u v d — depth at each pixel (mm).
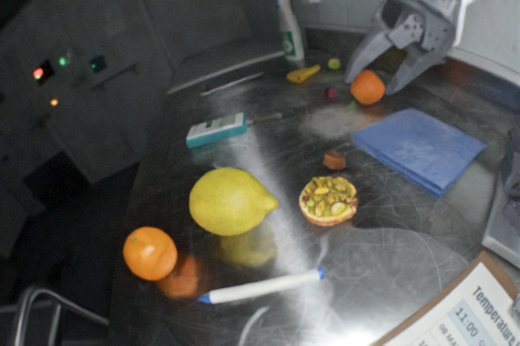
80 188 2261
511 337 84
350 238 221
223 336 175
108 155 2243
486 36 221
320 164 316
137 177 420
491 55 231
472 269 148
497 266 137
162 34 1692
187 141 432
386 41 146
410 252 189
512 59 191
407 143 287
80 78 1638
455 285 146
